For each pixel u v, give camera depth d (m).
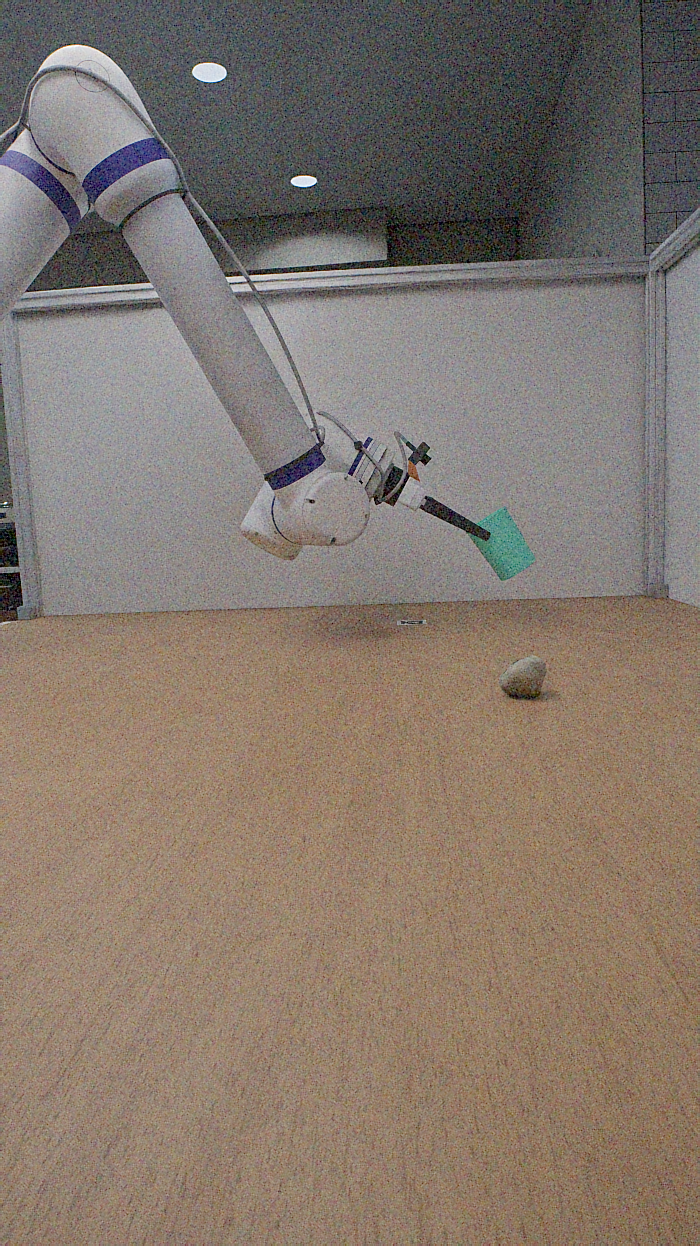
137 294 1.416
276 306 1.435
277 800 0.495
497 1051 0.255
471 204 4.020
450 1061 0.251
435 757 0.567
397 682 0.819
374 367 1.442
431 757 0.568
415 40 2.545
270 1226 0.192
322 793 0.504
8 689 0.862
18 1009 0.286
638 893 0.355
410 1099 0.235
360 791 0.505
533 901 0.353
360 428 1.461
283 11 2.360
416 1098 0.235
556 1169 0.206
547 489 1.458
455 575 1.492
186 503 1.500
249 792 0.511
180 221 0.877
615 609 1.298
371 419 1.457
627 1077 0.239
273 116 3.023
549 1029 0.265
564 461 1.449
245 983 0.300
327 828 0.447
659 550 1.435
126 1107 0.236
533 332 1.417
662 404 1.395
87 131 0.816
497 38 2.545
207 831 0.449
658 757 0.544
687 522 1.315
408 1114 0.229
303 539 1.029
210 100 2.876
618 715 0.656
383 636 1.121
